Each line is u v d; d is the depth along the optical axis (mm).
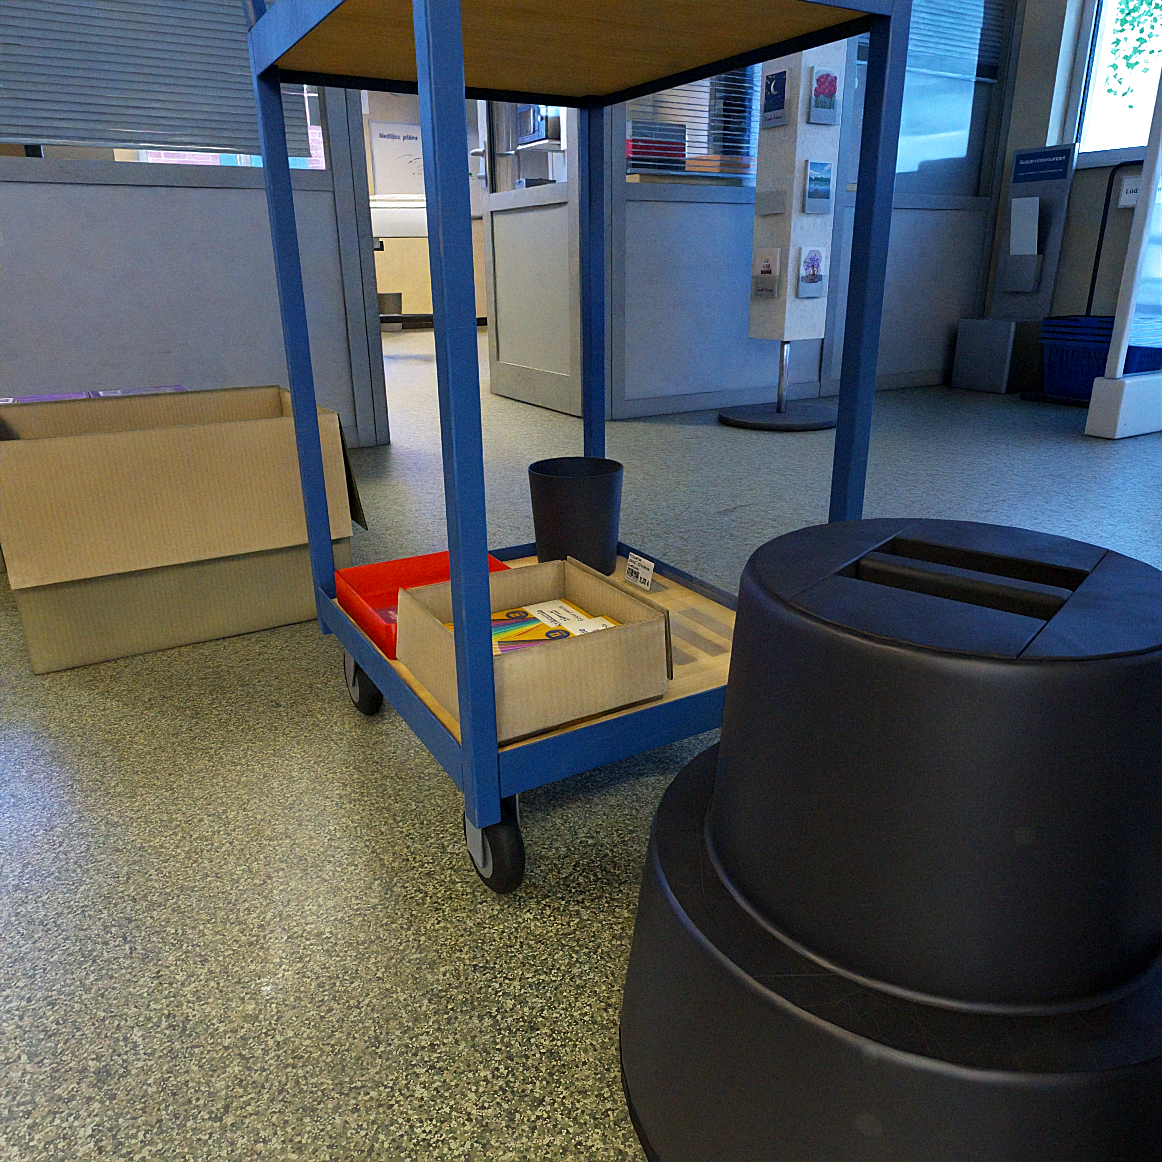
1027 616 517
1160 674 435
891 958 487
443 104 578
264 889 877
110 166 2423
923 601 501
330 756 1113
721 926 539
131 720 1206
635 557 1194
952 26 3842
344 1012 731
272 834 961
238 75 2558
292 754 1119
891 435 3115
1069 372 3708
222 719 1207
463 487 664
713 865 594
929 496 2307
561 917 835
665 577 1229
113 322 2540
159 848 940
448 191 596
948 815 454
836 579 537
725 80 7178
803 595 512
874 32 757
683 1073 555
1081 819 446
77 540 1300
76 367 2525
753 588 537
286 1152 616
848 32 806
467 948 798
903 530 636
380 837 955
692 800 666
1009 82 4041
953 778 448
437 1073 675
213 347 2691
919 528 638
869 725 463
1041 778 439
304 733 1168
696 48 901
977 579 535
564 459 1269
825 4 704
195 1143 623
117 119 2439
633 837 950
